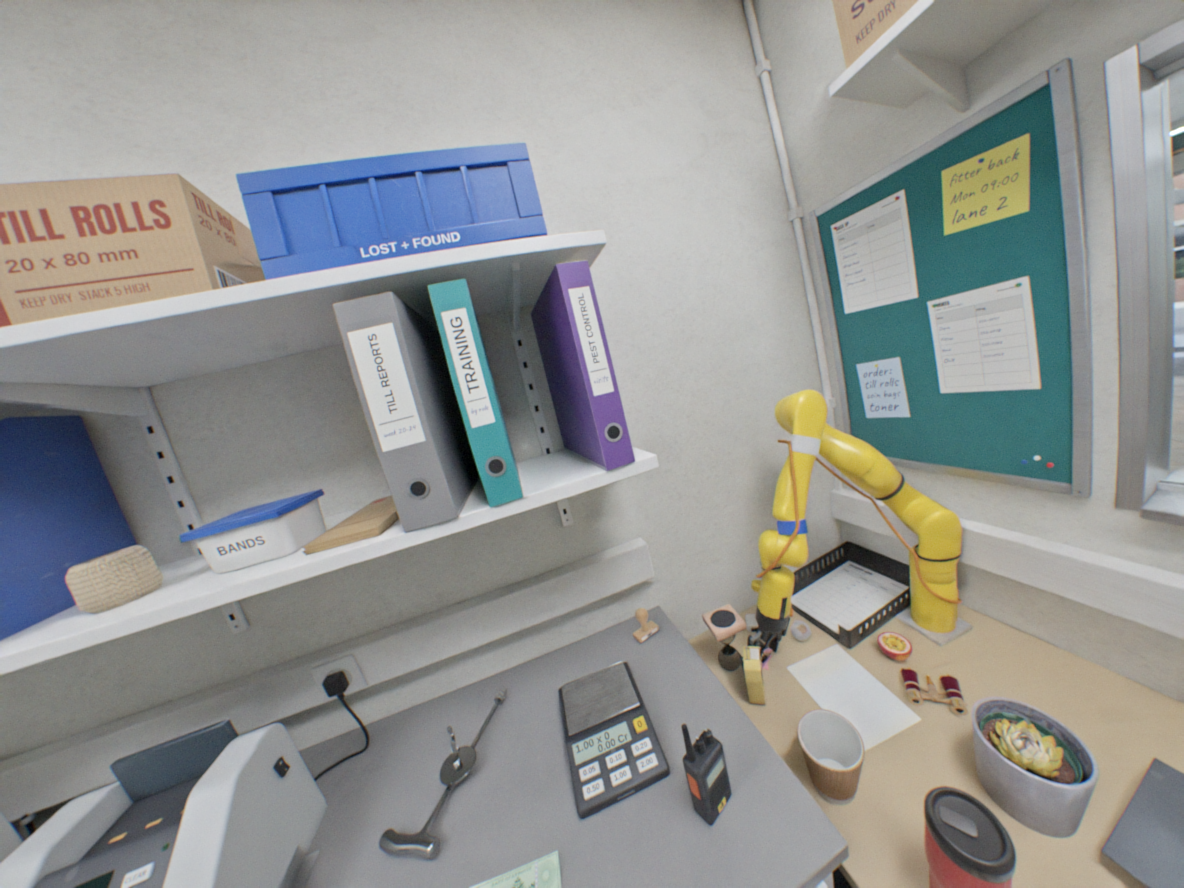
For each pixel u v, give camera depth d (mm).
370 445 660
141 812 411
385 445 415
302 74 569
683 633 927
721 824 404
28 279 309
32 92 453
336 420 637
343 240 404
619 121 771
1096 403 500
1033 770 400
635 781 466
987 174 541
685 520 900
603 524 828
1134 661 514
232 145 546
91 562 367
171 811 406
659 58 790
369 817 495
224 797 387
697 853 381
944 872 332
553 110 721
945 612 700
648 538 869
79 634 324
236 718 569
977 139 539
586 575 774
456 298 428
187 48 511
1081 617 572
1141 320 434
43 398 393
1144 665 504
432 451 431
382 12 600
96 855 347
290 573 390
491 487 459
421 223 428
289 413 610
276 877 404
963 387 672
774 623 719
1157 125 406
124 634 338
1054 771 400
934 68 500
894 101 600
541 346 705
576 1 716
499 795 498
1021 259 534
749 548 977
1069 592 554
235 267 426
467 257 432
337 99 591
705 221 861
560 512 779
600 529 827
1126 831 354
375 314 399
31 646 313
